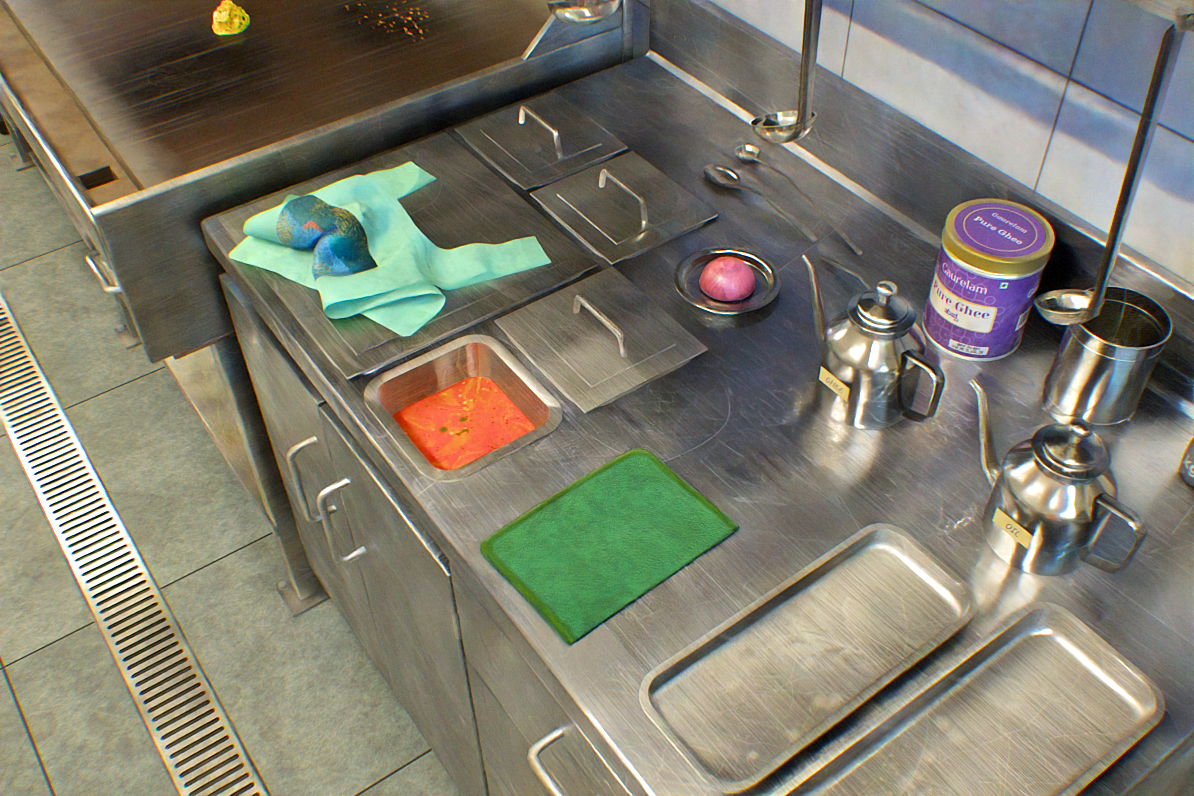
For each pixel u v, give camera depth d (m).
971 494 1.090
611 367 1.207
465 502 1.089
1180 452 1.126
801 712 0.929
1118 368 1.077
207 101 1.591
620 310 1.272
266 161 1.445
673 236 1.373
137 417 2.360
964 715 0.925
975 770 0.891
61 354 2.498
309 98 1.594
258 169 1.445
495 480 1.108
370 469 1.224
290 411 1.444
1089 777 0.861
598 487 1.094
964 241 1.149
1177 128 1.074
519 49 1.686
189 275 1.475
